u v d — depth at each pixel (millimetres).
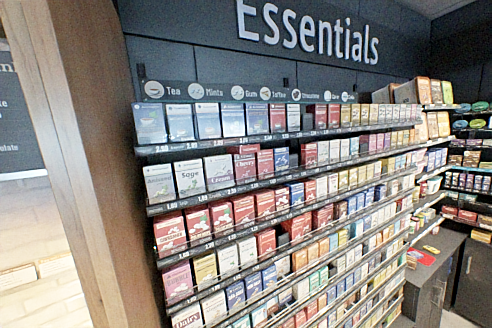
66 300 714
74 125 172
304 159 561
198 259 430
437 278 1205
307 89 985
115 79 365
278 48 861
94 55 257
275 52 856
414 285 1063
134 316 246
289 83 945
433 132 1085
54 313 699
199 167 398
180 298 418
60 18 173
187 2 651
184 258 400
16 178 596
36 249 651
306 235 622
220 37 724
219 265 460
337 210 687
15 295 640
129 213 306
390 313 1047
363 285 837
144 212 447
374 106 701
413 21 1471
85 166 180
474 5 1400
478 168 1326
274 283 561
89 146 191
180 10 644
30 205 630
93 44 260
